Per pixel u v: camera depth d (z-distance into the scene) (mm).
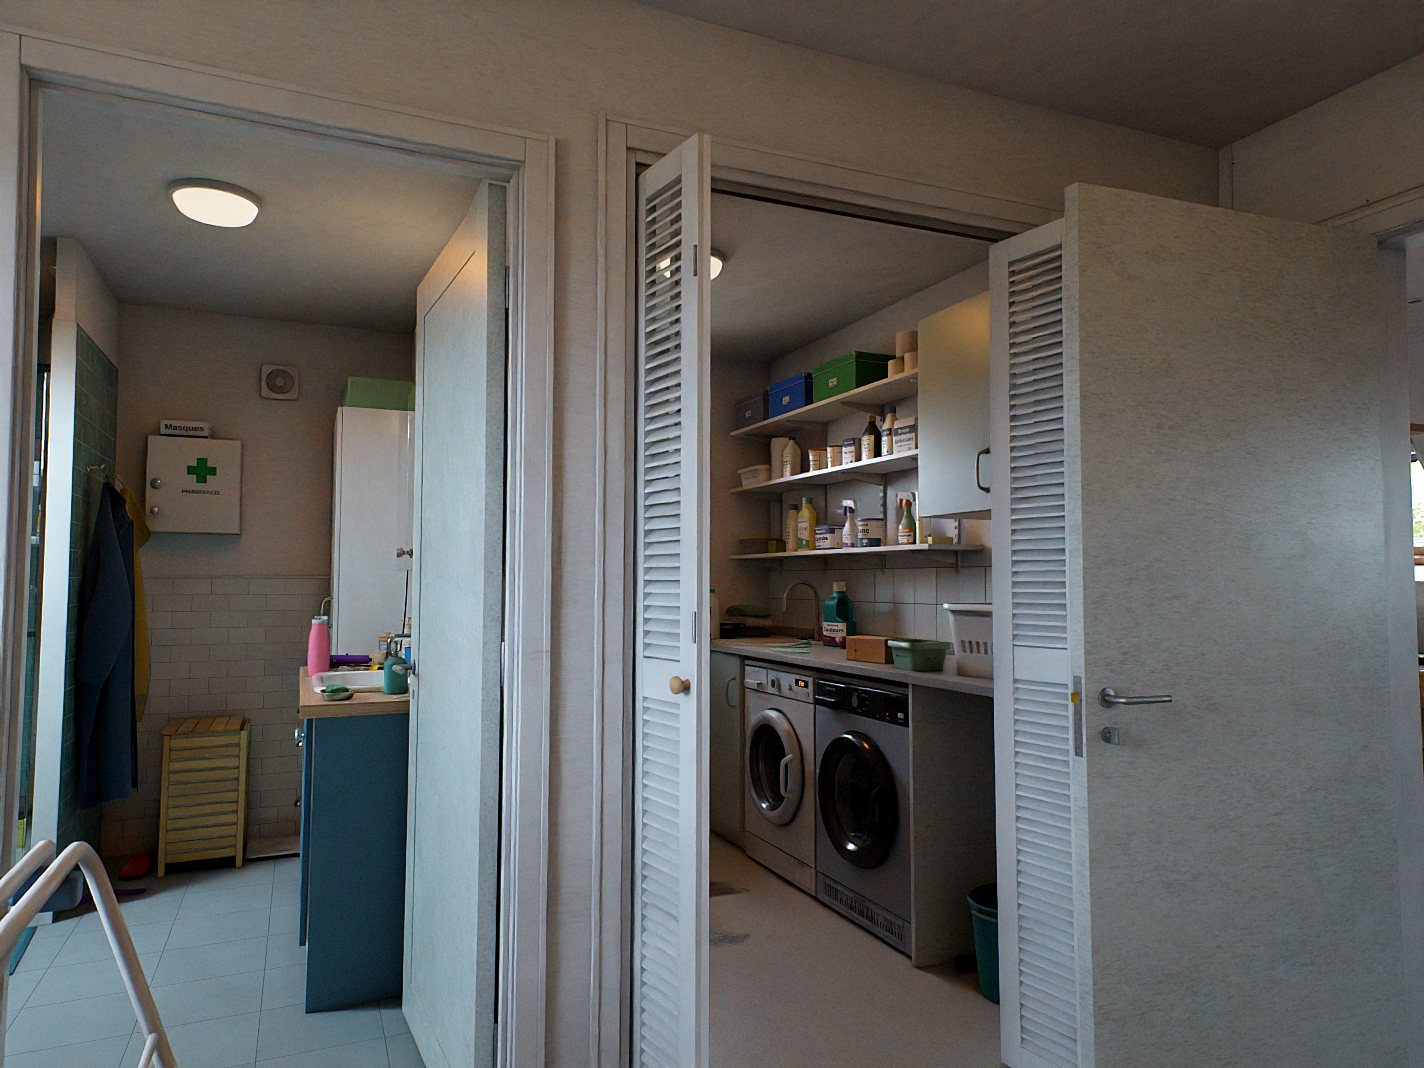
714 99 2093
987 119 2395
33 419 1609
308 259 3641
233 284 3957
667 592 1876
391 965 2715
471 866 1971
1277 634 2134
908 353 3741
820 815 3496
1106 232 2007
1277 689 2126
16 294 1569
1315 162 2464
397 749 2745
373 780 2716
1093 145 2533
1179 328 2070
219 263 3699
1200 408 2082
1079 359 1967
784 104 2163
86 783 3582
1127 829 1955
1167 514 2034
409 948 2544
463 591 2119
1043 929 2249
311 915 2639
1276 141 2562
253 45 1729
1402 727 2343
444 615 2291
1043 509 2290
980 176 2379
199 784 3908
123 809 4150
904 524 3792
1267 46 2206
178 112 1701
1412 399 4889
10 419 1551
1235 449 2114
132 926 3296
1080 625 1946
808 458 4857
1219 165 2716
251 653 4369
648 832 1913
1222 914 2036
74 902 659
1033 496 2327
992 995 2692
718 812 4291
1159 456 2033
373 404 4120
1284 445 2169
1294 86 2382
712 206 3104
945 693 3016
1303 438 2192
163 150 2742
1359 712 2216
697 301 1809
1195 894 2012
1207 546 2071
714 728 4353
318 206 3129
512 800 1868
